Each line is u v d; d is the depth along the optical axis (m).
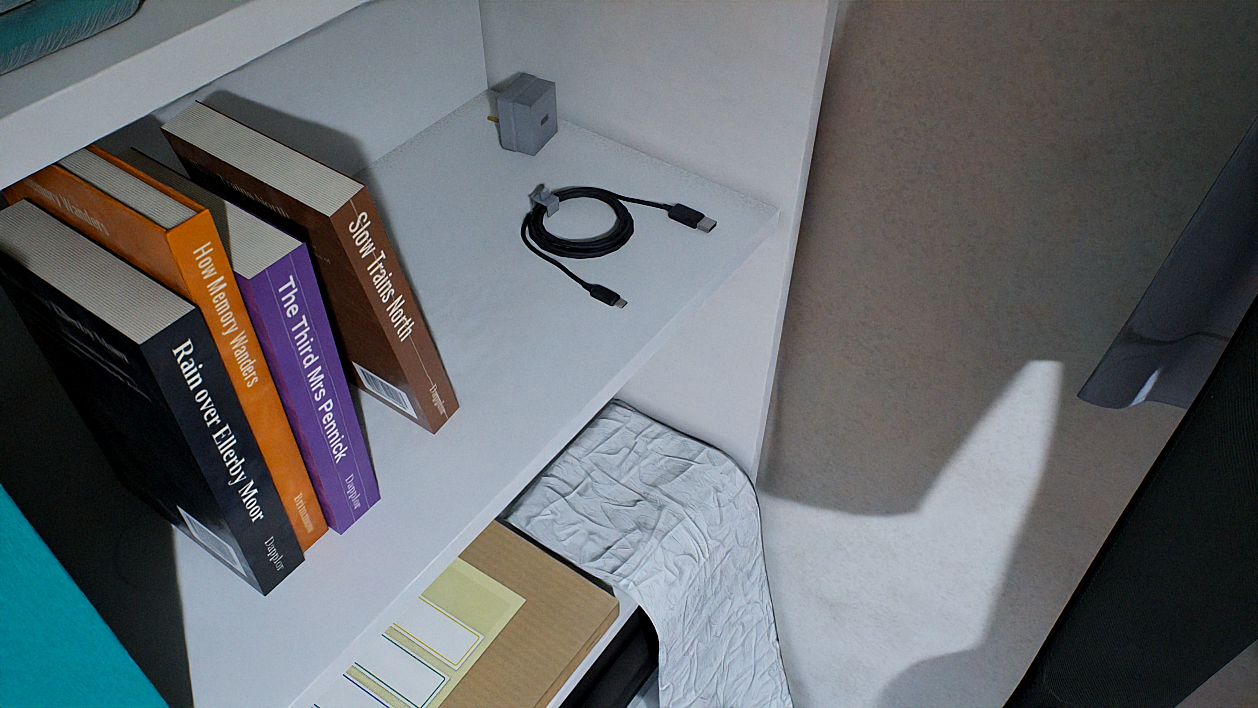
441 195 0.794
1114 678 0.461
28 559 0.348
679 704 1.046
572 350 0.673
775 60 0.704
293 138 0.743
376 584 0.546
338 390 0.509
